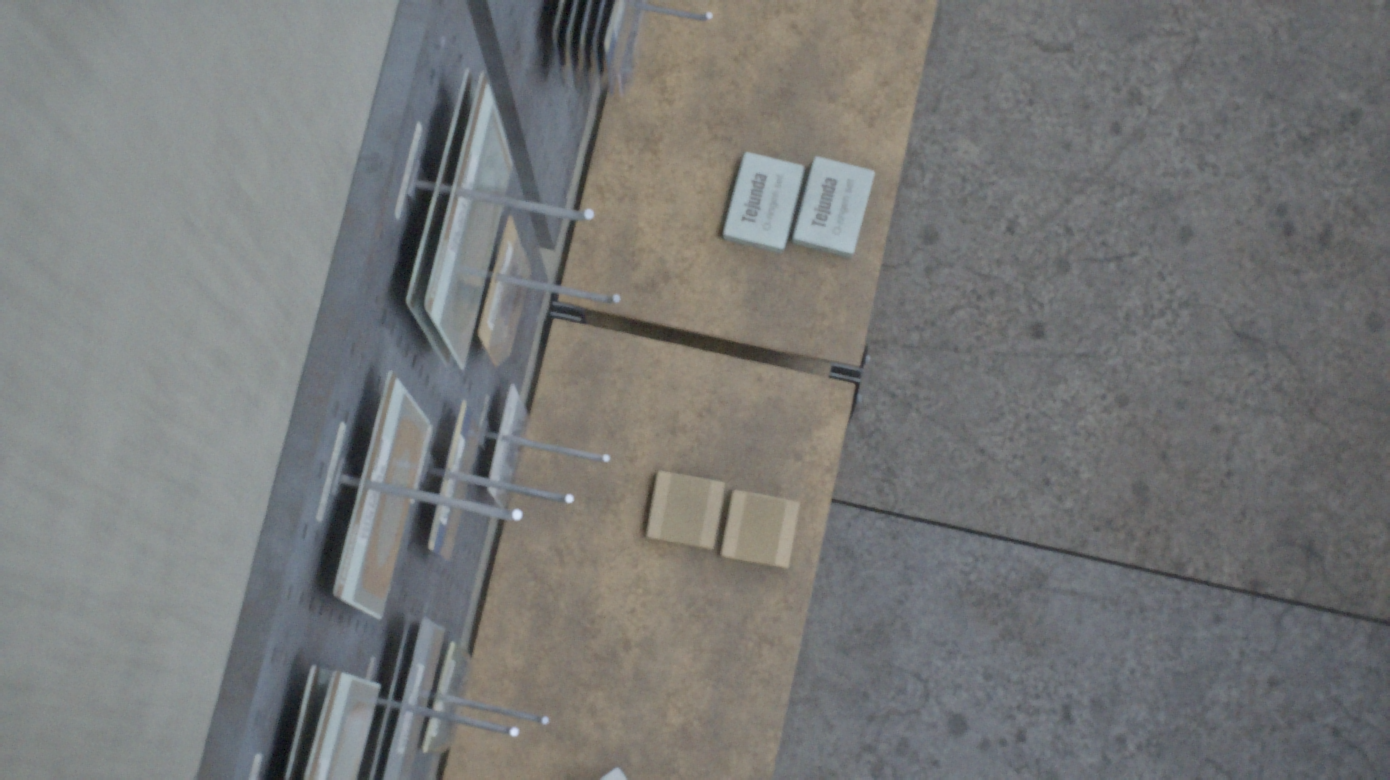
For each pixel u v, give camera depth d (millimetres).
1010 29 3371
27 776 956
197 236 1036
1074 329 3285
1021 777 3163
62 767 1006
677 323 2495
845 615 3206
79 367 906
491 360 1980
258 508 1284
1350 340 3281
